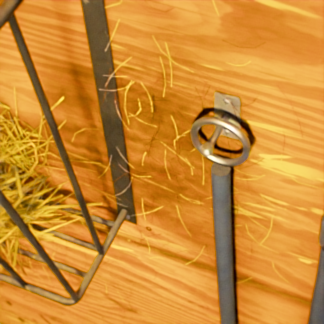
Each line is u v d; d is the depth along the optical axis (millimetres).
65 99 931
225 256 970
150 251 1100
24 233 789
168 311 1205
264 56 753
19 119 1001
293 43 727
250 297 1076
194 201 970
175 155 920
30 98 959
